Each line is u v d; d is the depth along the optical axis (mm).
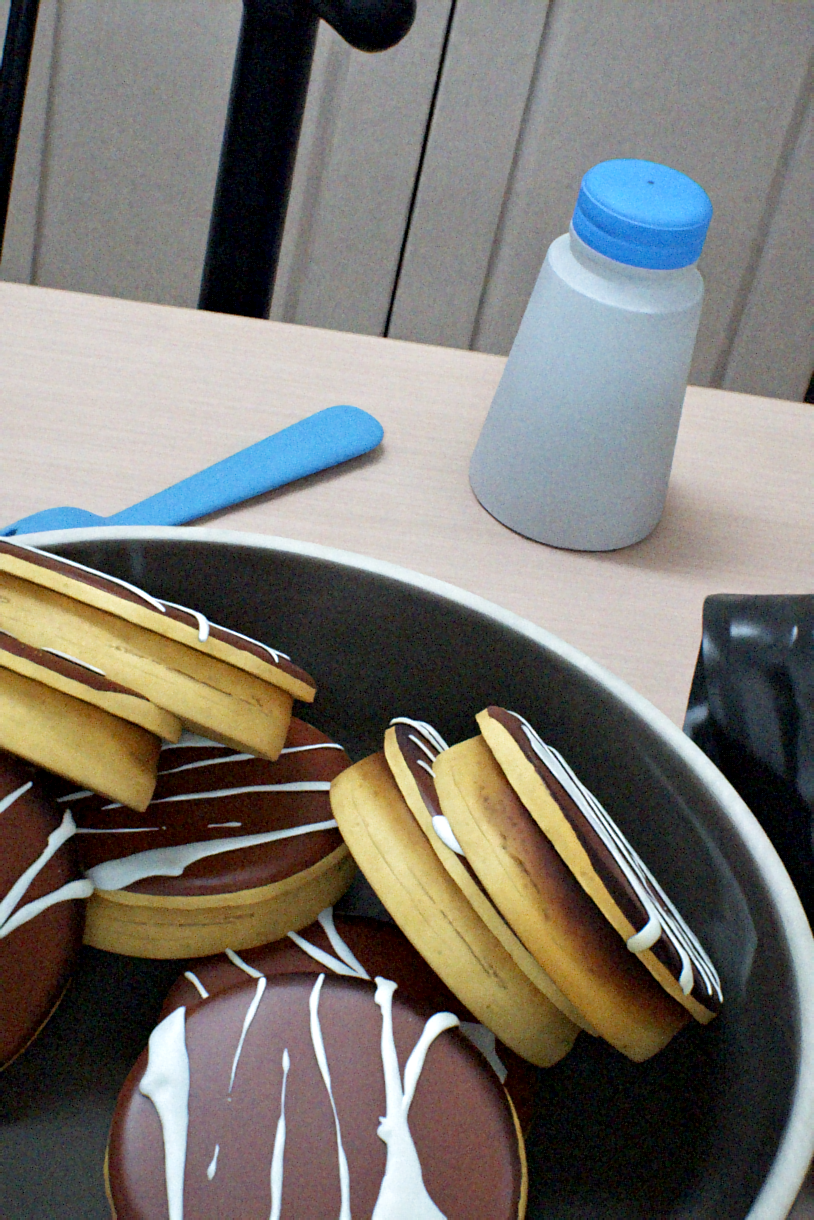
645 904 426
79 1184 434
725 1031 462
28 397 667
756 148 1606
